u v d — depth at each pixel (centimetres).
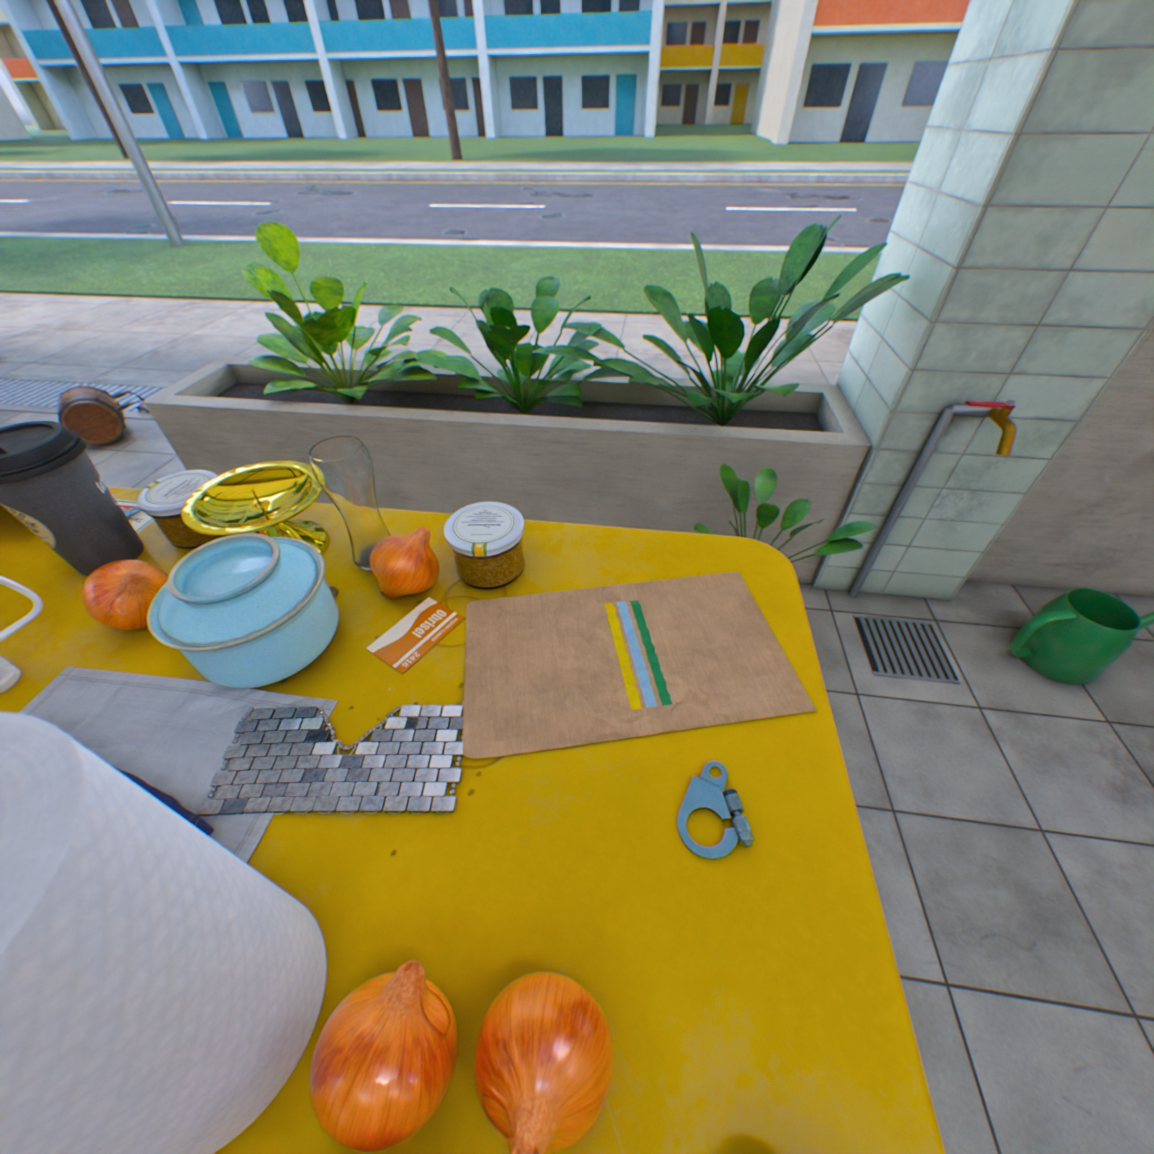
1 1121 14.5
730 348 127.9
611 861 35.4
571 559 58.9
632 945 31.9
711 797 38.1
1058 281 97.8
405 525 64.0
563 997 25.4
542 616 52.2
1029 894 98.0
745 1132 26.0
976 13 99.1
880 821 108.2
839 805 38.1
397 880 34.6
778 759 40.8
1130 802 110.6
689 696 45.0
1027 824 107.5
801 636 50.1
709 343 126.2
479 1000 30.0
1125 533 142.6
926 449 122.2
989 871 101.0
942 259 103.3
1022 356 107.4
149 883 18.0
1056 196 89.5
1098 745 120.4
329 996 30.2
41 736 17.7
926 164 113.1
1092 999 86.5
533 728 42.8
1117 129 83.0
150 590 49.6
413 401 163.7
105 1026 16.4
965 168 98.1
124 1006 17.0
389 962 31.3
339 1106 22.6
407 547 51.0
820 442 128.7
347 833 36.9
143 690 46.0
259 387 173.0
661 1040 28.6
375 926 32.7
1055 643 129.8
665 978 30.6
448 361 146.9
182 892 19.6
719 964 31.1
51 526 52.0
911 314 113.7
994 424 117.8
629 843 36.2
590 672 47.0
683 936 32.2
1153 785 113.3
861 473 132.1
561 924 32.7
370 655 48.9
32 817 15.7
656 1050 28.3
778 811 37.8
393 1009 24.9
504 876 34.8
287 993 26.3
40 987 14.3
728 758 40.9
